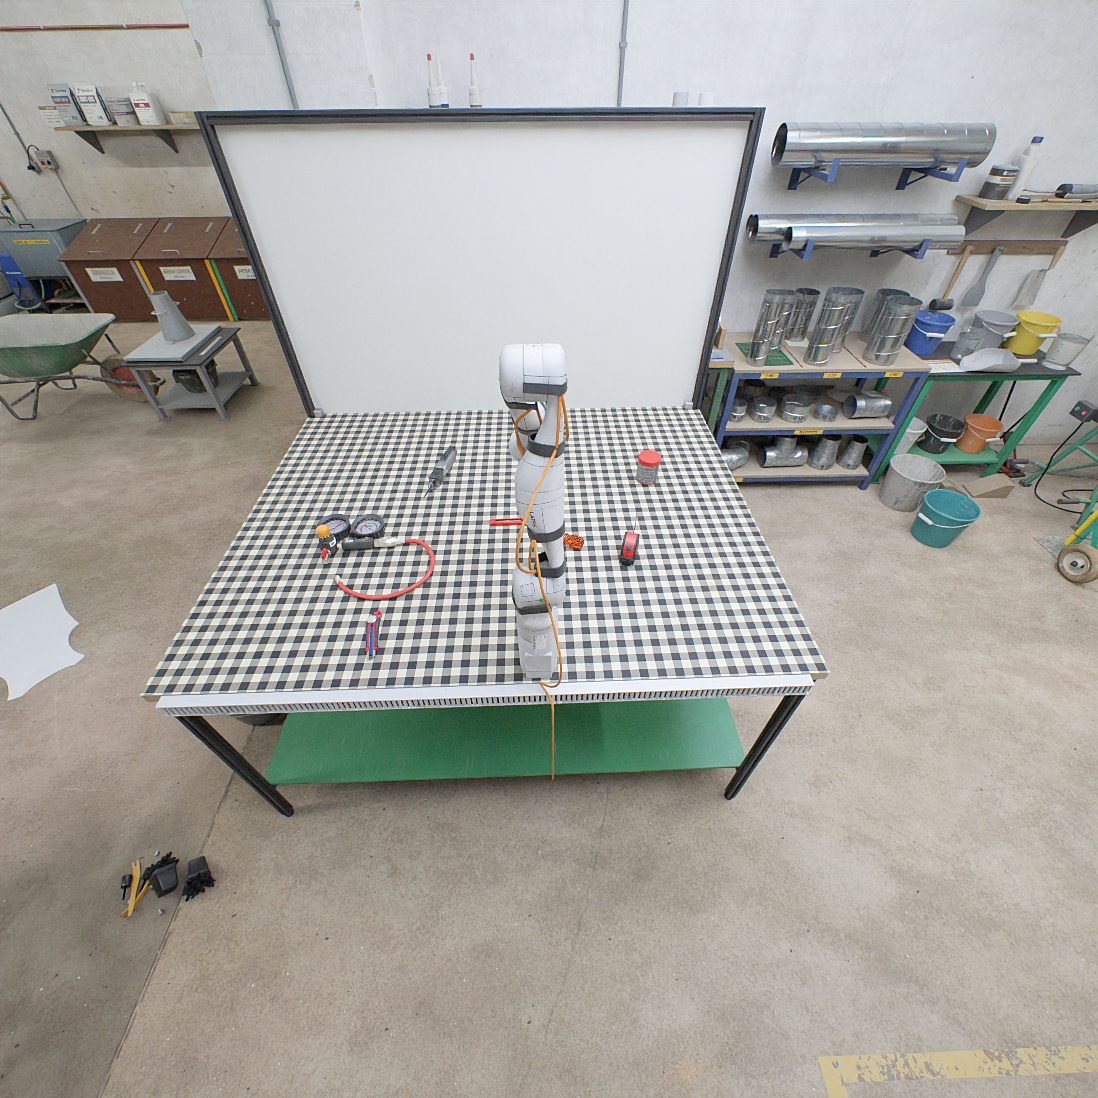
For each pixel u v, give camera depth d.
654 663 1.229
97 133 4.682
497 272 1.755
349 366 1.970
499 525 1.590
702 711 1.832
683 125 1.494
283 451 3.468
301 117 1.432
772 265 2.688
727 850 1.707
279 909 1.590
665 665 1.225
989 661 2.240
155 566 2.679
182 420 3.775
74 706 2.095
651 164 1.557
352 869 1.670
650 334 1.926
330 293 1.782
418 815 1.790
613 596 1.383
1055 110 2.257
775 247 2.623
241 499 3.088
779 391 3.078
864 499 3.072
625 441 1.945
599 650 1.257
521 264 1.740
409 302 1.813
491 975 1.474
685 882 1.641
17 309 5.324
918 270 2.718
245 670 1.217
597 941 1.531
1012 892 1.615
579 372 2.022
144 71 4.397
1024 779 1.870
